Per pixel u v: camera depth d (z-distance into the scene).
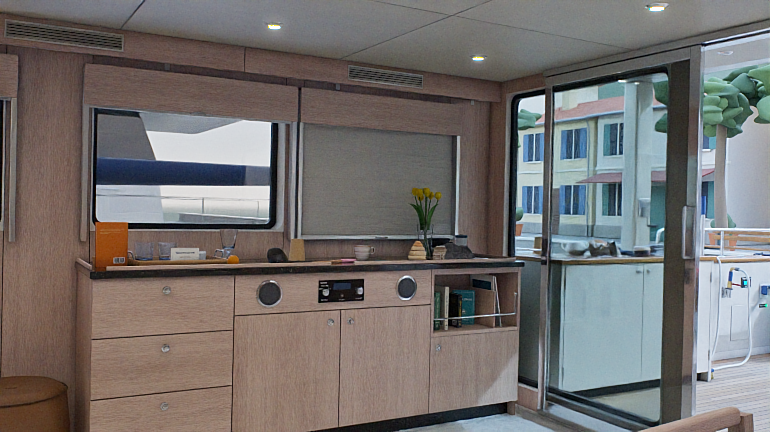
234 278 3.112
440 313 3.779
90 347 2.832
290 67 3.631
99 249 2.992
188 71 3.482
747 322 5.752
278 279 3.203
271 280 3.182
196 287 3.018
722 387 4.690
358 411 3.419
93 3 2.807
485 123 4.398
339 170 3.885
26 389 2.831
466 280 4.041
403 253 4.117
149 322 2.924
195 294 3.017
